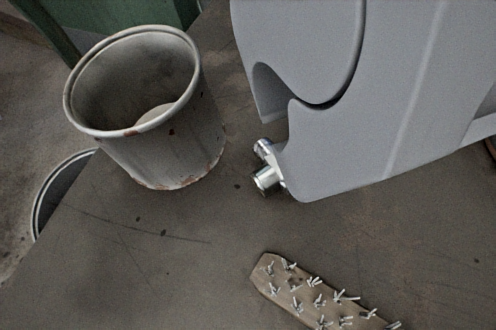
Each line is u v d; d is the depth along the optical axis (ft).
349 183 0.170
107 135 0.582
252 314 0.673
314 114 0.186
